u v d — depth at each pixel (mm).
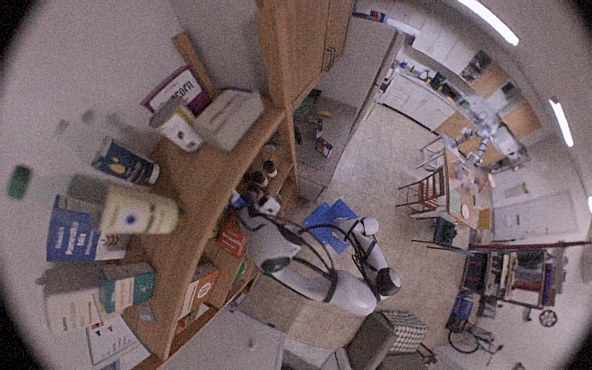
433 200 1267
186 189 224
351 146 2079
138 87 152
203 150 259
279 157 626
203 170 241
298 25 223
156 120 158
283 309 1220
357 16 504
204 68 290
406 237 1556
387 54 616
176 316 127
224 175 238
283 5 144
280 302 1257
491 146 1376
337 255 1497
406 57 1644
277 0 125
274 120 289
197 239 191
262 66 249
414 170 1958
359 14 476
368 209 1714
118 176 131
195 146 250
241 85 331
